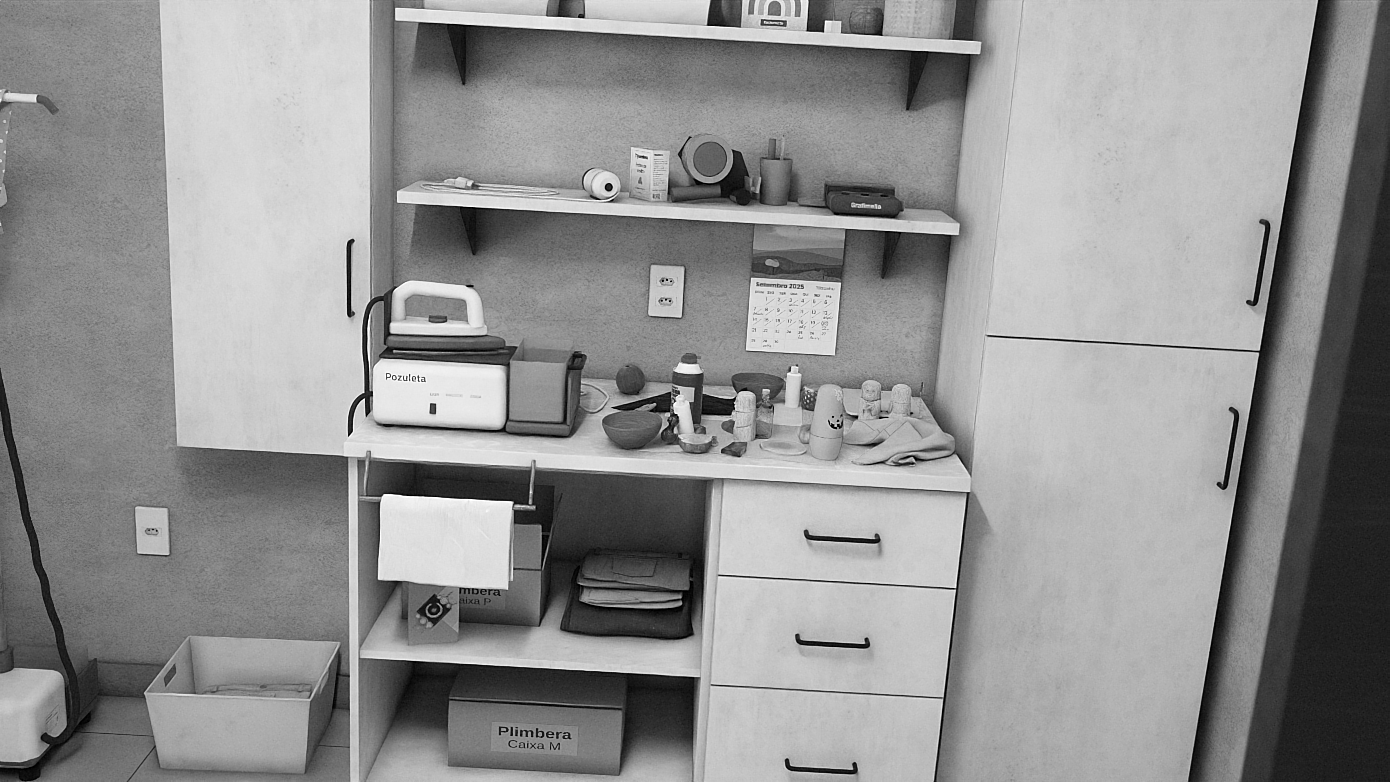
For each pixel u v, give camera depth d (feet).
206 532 10.889
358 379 9.811
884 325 10.401
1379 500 2.016
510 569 8.695
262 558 10.940
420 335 9.008
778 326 10.395
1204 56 8.383
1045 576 9.254
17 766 9.834
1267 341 9.131
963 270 9.690
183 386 9.839
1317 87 8.608
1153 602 9.292
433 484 10.166
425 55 9.937
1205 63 8.393
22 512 9.906
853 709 9.052
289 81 9.288
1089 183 8.586
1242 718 9.184
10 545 10.937
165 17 9.192
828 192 9.795
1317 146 8.561
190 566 10.964
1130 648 9.380
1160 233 8.660
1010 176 8.581
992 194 8.895
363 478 8.924
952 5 9.607
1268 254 8.685
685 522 10.792
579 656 9.183
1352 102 8.137
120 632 11.117
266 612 11.057
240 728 10.084
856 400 10.079
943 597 8.844
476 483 10.165
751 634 8.925
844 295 10.346
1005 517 9.151
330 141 9.387
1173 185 8.583
